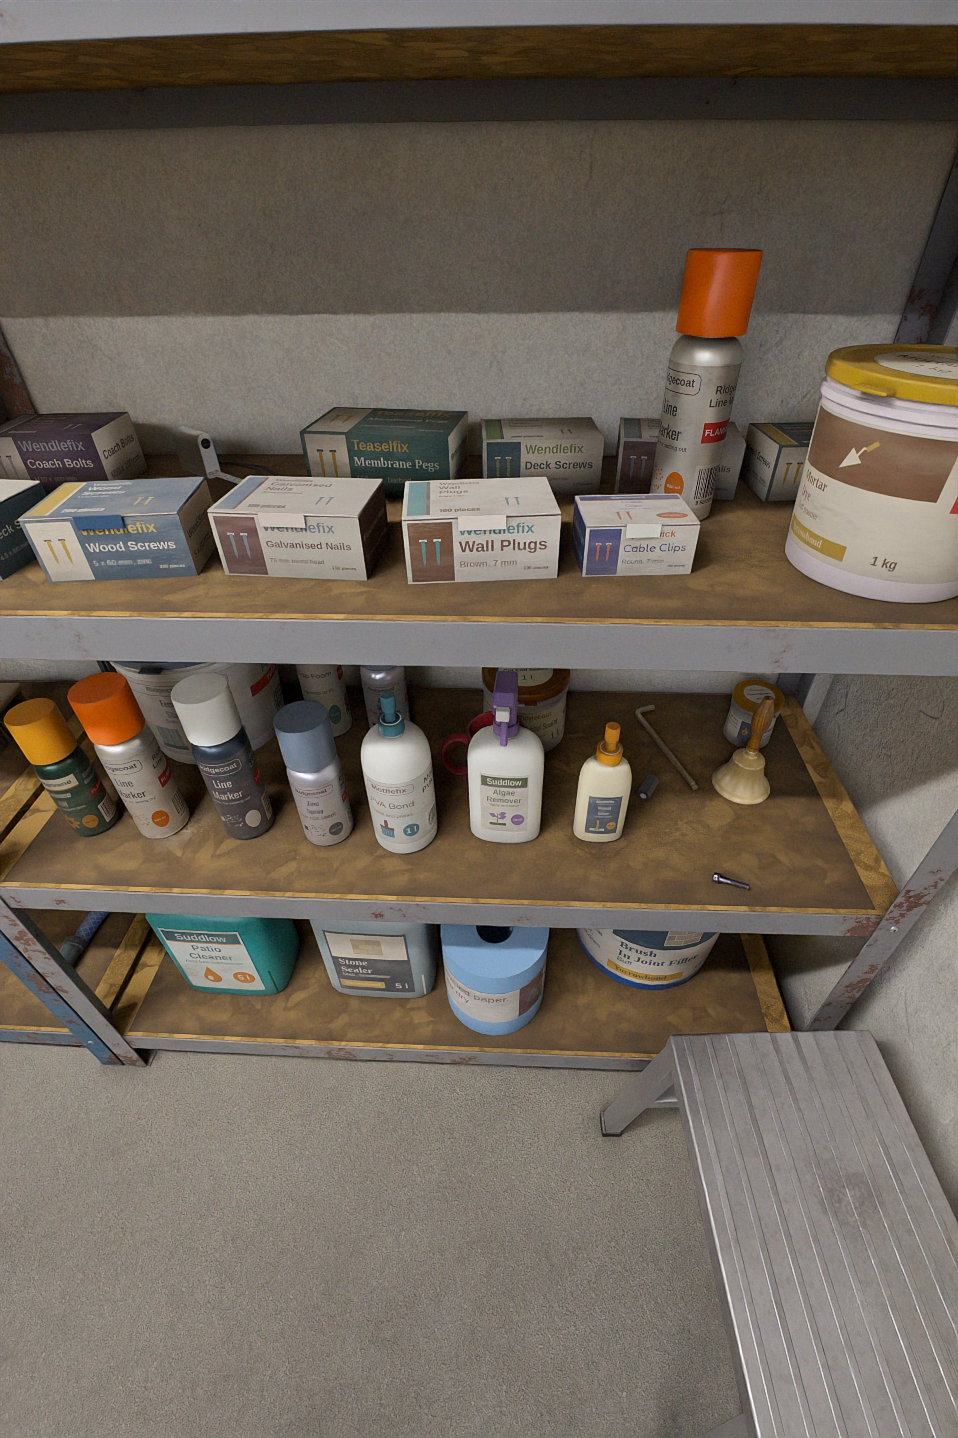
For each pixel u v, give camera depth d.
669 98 0.620
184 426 0.851
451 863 0.816
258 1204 0.980
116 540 0.552
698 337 0.571
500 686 0.678
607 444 0.844
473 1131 1.058
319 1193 0.991
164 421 0.847
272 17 0.298
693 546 0.558
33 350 0.797
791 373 0.780
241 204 0.695
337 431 0.695
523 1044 1.052
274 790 0.919
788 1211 0.651
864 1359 0.564
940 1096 0.775
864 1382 0.552
